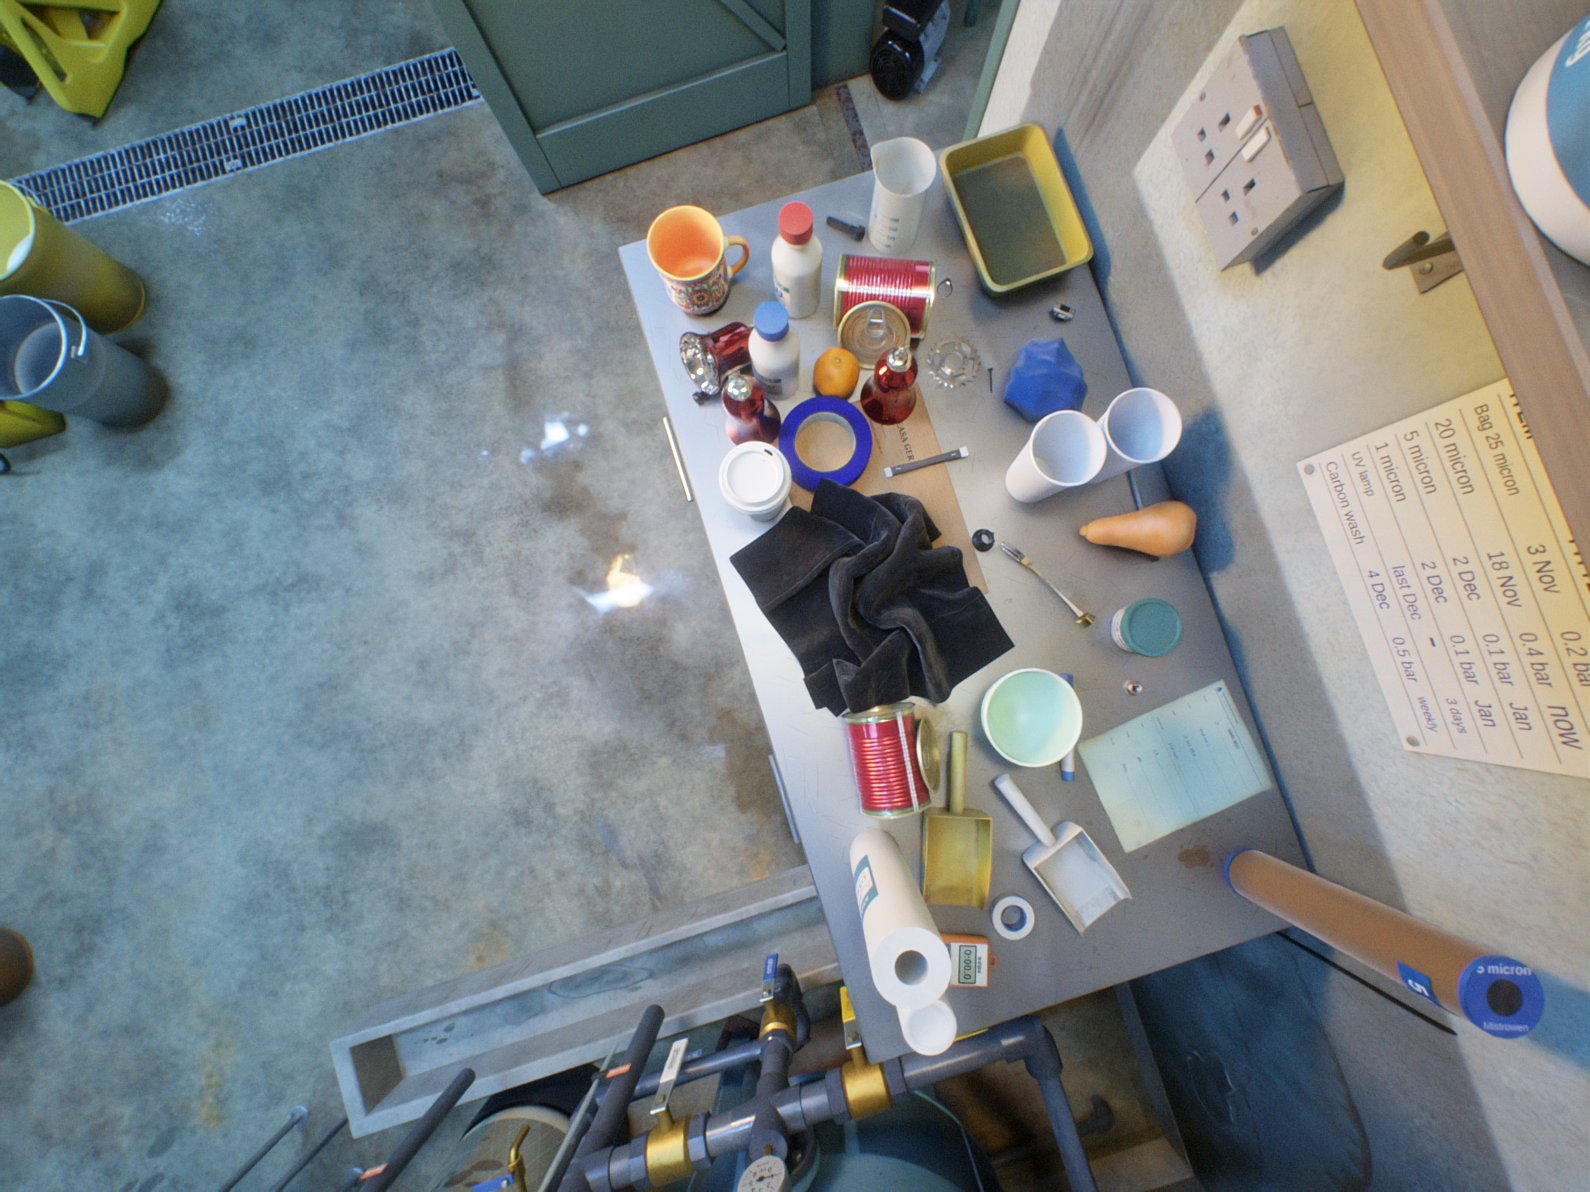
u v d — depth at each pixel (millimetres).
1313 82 436
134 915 1518
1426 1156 653
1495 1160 569
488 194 1640
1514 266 211
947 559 667
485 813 1531
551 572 1571
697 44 1405
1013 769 686
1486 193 212
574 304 1618
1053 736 642
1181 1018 1167
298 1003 1502
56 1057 1496
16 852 1529
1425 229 398
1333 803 627
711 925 1356
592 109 1467
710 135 1628
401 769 1539
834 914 676
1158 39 549
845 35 1532
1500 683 435
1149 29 555
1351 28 403
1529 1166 536
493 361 1609
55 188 1646
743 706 1546
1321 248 466
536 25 1258
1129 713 690
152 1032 1499
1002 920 662
